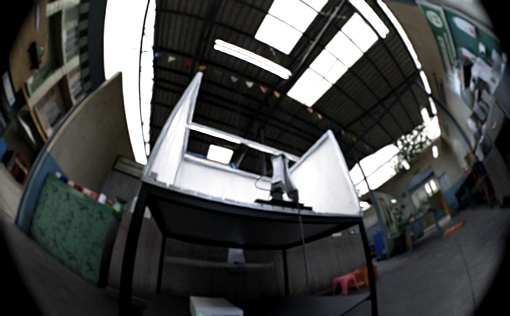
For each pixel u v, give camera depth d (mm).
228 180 1873
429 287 347
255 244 1367
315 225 898
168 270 1065
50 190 632
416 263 1053
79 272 501
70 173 1199
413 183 4315
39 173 505
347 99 4581
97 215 975
